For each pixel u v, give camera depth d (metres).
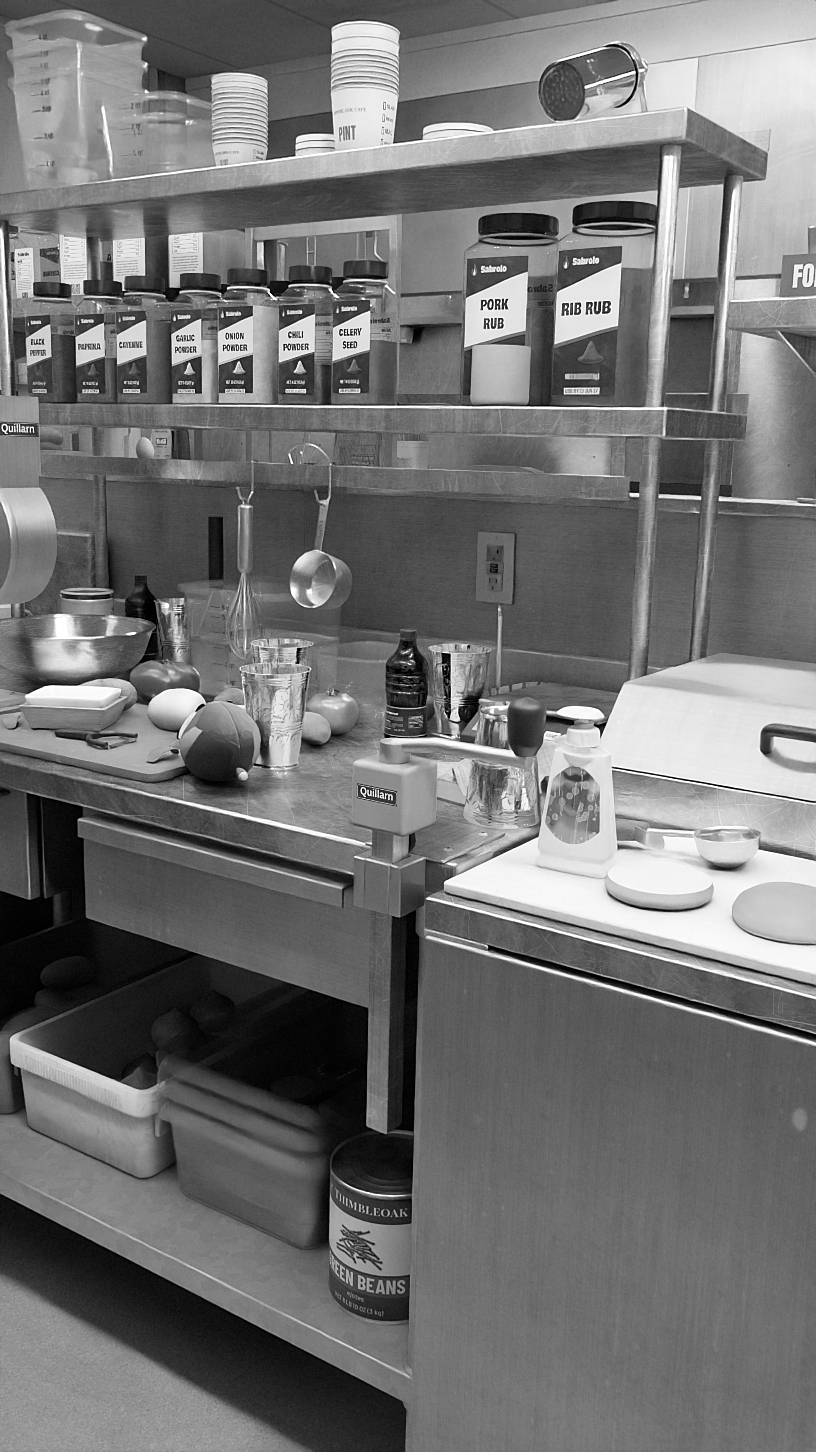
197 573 2.497
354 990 1.471
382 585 2.256
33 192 2.143
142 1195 1.880
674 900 1.176
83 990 2.497
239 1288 1.680
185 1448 1.744
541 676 2.073
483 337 1.828
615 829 1.288
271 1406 1.823
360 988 1.465
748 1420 1.131
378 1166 1.650
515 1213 1.238
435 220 4.628
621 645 2.017
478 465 5.608
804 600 1.845
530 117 4.360
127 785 1.601
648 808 1.460
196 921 1.598
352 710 1.877
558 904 1.195
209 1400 1.832
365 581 2.275
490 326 1.820
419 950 1.431
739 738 1.430
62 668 2.142
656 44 4.087
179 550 2.514
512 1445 1.287
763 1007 1.064
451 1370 1.317
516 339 1.805
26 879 1.774
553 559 2.059
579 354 1.730
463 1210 1.273
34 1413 1.800
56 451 2.830
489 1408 1.296
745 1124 1.086
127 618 2.373
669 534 1.943
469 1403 1.310
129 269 2.570
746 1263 1.107
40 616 2.367
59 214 2.160
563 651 2.076
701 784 1.419
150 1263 1.767
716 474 1.803
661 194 1.569
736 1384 1.132
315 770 1.697
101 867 1.682
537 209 4.400
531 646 2.108
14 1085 2.082
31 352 2.255
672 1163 1.132
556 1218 1.212
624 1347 1.192
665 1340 1.166
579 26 4.218
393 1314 1.614
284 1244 1.774
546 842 1.290
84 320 2.185
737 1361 1.127
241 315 1.981
